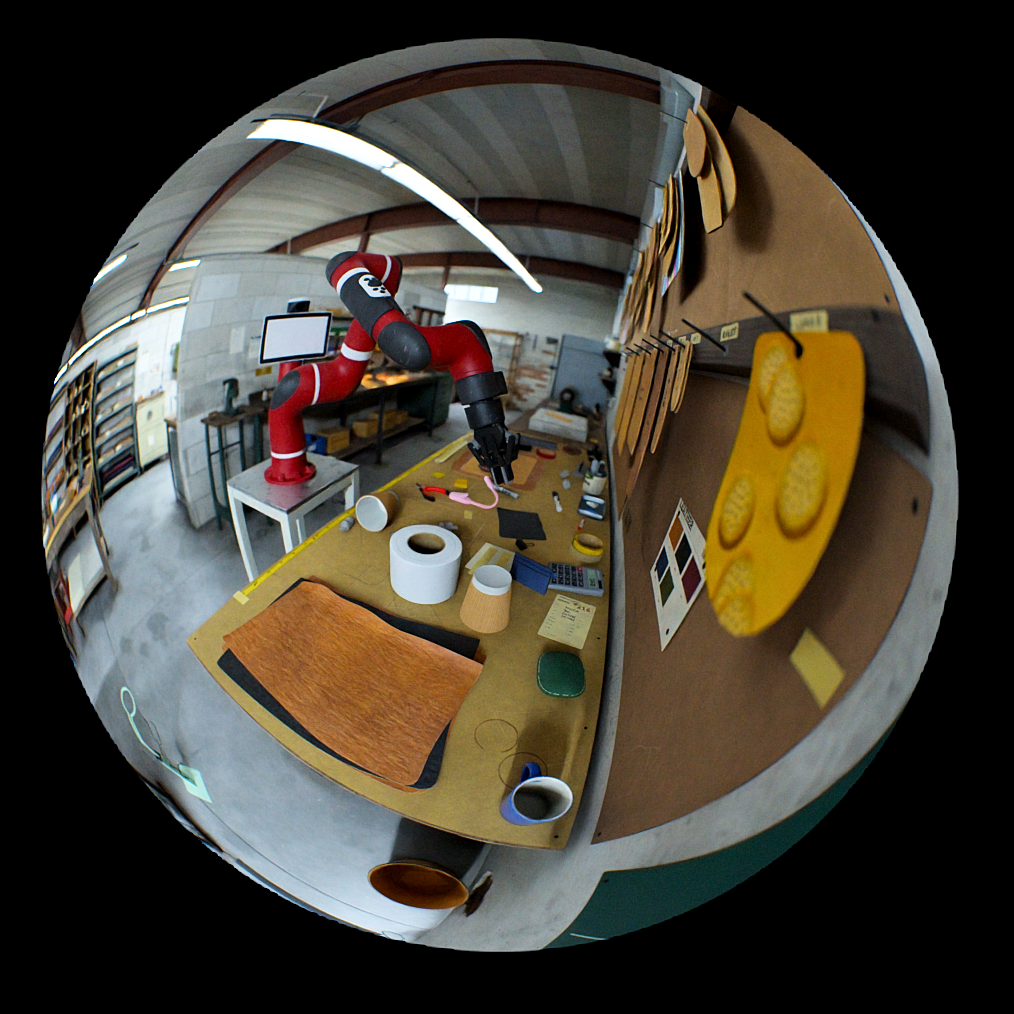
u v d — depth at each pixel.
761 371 0.195
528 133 0.881
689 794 0.136
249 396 2.097
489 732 0.436
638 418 0.848
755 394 0.209
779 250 0.148
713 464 0.401
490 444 0.702
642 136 0.581
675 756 0.207
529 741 0.427
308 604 0.588
